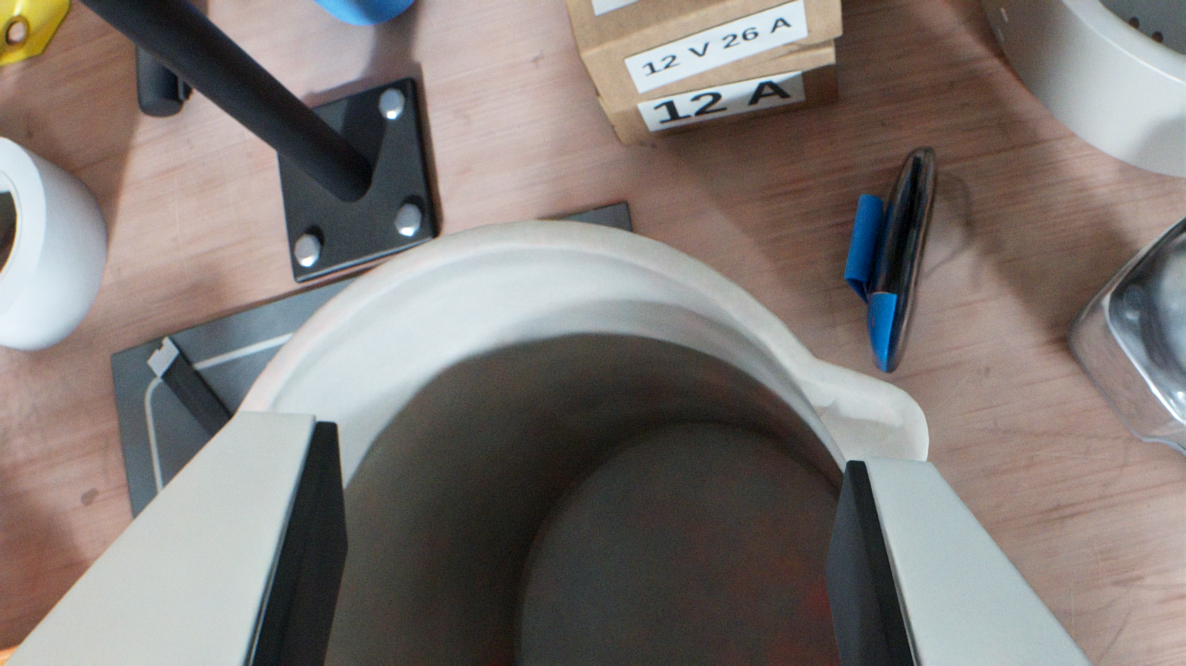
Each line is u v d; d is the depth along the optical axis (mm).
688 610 434
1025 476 446
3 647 429
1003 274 443
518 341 277
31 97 422
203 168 427
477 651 386
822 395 226
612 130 435
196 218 427
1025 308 444
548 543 429
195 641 81
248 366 429
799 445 386
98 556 430
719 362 297
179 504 91
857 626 113
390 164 426
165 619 82
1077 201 444
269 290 430
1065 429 446
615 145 435
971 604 107
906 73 439
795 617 436
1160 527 449
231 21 425
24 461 427
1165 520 449
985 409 445
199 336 427
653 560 433
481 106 432
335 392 236
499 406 314
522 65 432
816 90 423
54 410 427
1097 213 444
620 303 257
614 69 361
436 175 432
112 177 425
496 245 218
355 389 243
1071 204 444
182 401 423
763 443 430
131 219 426
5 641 429
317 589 98
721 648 435
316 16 427
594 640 433
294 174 424
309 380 224
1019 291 444
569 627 432
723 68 386
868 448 230
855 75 438
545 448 373
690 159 436
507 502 378
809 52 393
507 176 433
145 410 427
